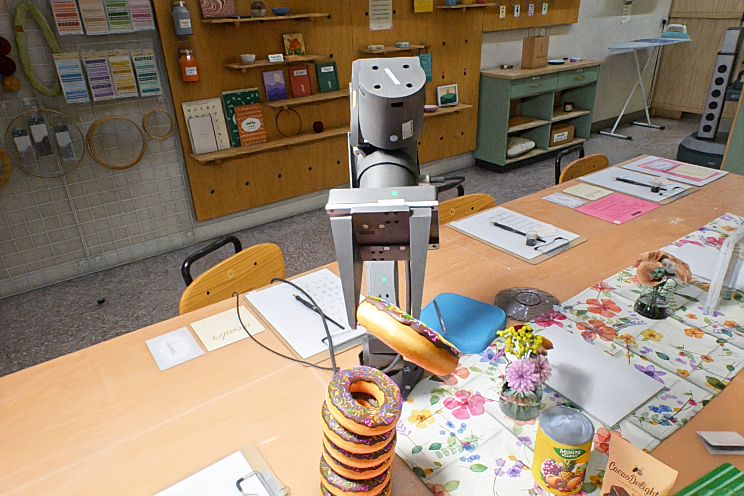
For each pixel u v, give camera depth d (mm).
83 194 2891
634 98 5814
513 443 849
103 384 1011
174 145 3085
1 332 2529
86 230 2965
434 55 3906
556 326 1123
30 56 2541
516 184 4174
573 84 4514
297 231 3487
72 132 2756
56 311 2684
